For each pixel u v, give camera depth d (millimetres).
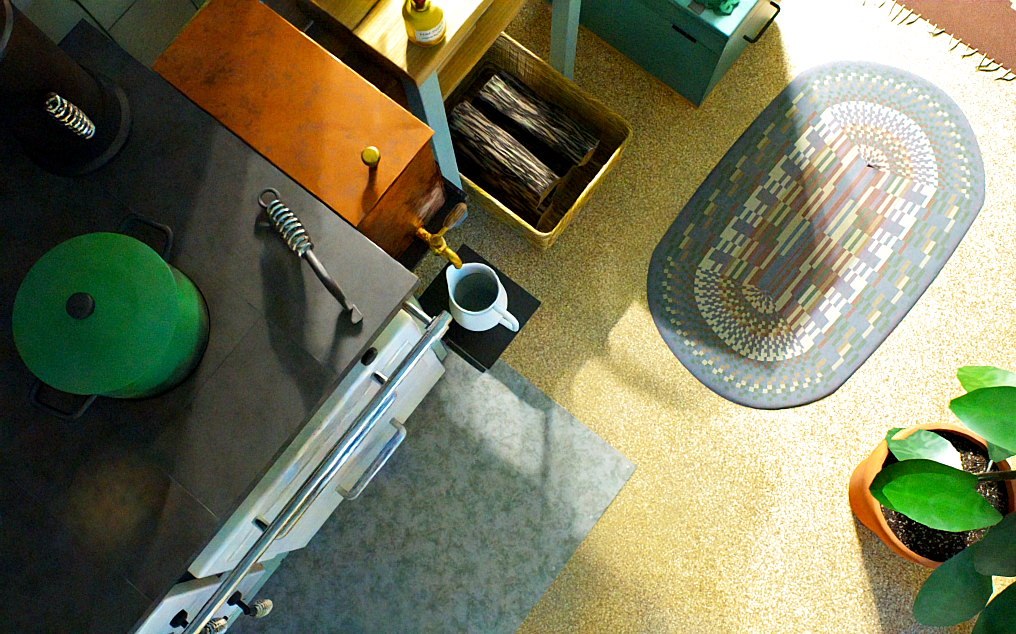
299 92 1192
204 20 1217
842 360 1916
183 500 1093
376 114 1183
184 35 1214
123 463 1104
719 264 1966
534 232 1823
